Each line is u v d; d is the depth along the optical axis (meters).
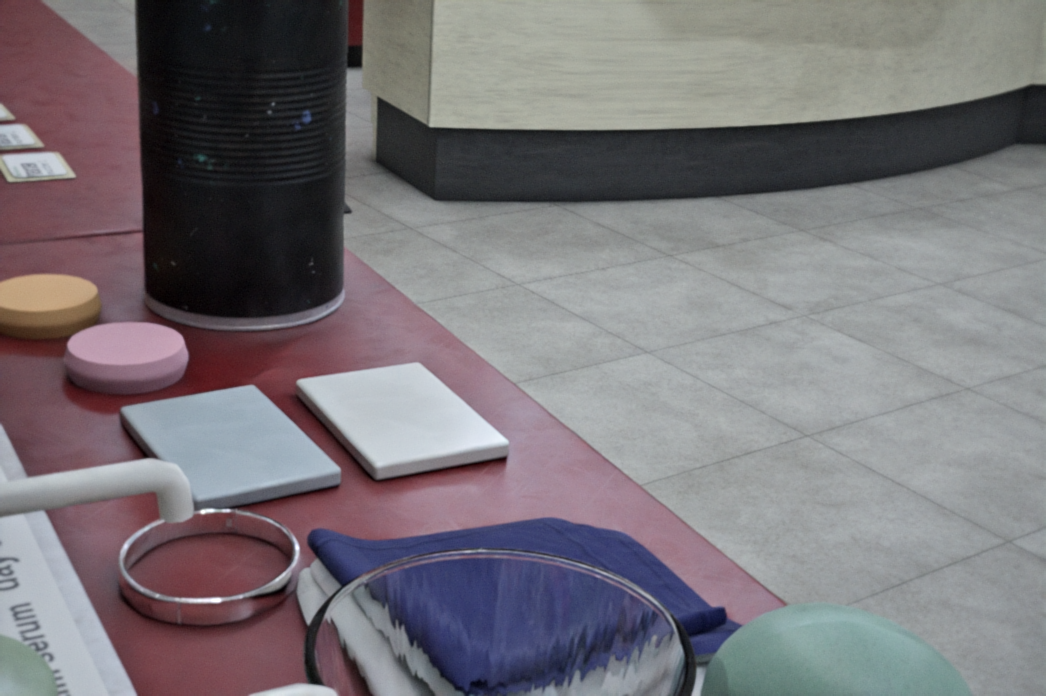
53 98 1.148
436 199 4.056
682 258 3.740
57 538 0.534
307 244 0.749
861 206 4.246
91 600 0.520
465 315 3.300
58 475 0.277
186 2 0.692
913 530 2.523
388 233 3.782
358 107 4.946
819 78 4.229
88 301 0.736
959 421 2.940
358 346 0.740
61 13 6.072
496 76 3.934
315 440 0.643
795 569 2.383
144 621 0.510
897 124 4.482
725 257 3.766
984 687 2.116
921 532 2.519
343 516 0.584
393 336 0.754
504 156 4.035
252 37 0.697
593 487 0.619
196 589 0.531
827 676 0.409
